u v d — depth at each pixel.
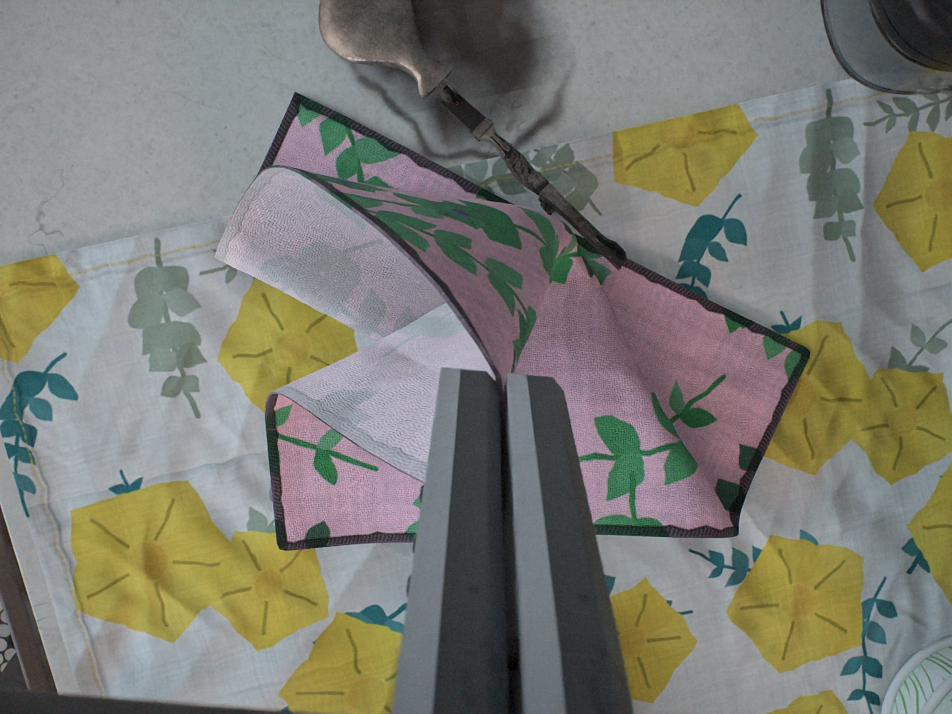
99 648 0.256
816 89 0.260
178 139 0.245
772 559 0.272
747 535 0.271
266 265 0.233
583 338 0.251
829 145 0.263
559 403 0.089
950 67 0.229
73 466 0.250
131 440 0.251
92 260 0.245
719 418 0.266
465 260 0.141
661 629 0.272
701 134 0.259
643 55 0.256
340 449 0.255
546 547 0.062
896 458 0.274
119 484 0.252
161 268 0.247
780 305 0.266
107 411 0.250
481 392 0.089
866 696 0.281
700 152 0.259
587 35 0.253
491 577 0.059
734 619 0.274
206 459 0.253
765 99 0.259
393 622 0.263
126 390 0.250
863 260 0.267
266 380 0.253
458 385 0.090
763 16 0.258
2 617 0.985
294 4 0.245
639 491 0.246
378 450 0.156
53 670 0.256
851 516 0.273
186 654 0.259
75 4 0.240
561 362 0.252
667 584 0.269
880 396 0.272
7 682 0.824
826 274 0.266
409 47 0.235
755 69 0.259
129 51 0.242
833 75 0.262
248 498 0.256
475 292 0.126
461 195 0.252
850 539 0.274
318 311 0.253
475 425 0.081
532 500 0.069
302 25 0.246
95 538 0.253
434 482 0.070
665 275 0.261
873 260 0.267
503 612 0.057
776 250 0.264
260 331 0.252
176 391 0.251
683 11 0.255
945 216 0.268
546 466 0.075
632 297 0.260
